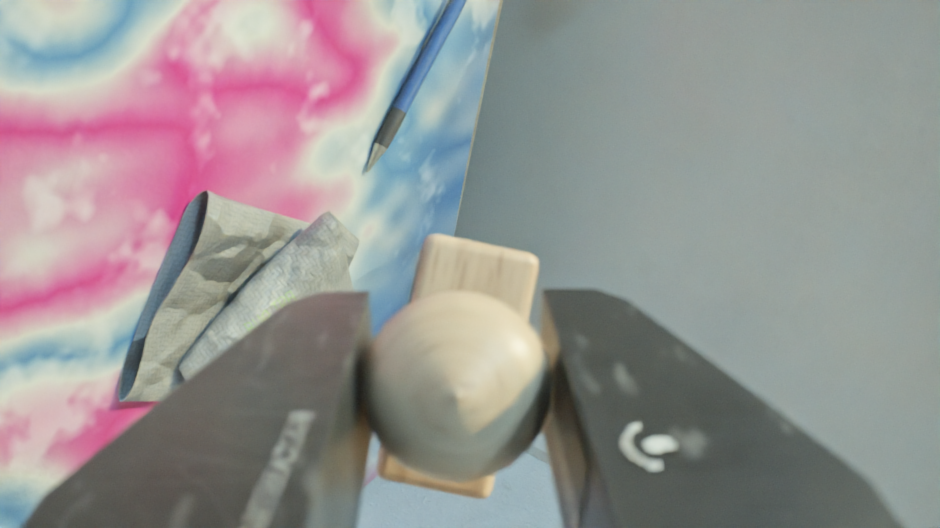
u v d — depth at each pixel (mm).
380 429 91
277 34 283
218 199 279
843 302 537
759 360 606
